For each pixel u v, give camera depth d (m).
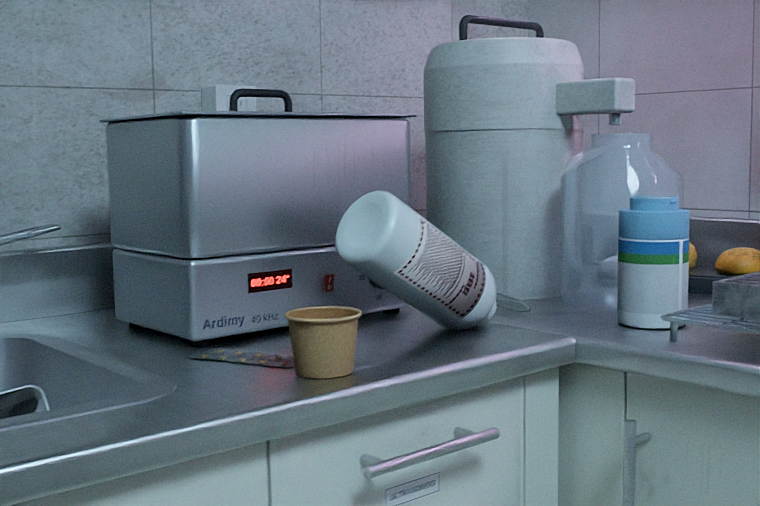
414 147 1.675
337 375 0.875
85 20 1.266
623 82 1.216
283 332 1.100
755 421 0.914
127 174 1.081
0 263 1.183
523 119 1.273
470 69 1.279
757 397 0.890
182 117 0.987
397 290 1.019
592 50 1.736
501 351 0.979
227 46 1.412
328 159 1.102
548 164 1.292
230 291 1.032
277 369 0.915
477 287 1.053
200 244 1.000
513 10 1.816
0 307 1.187
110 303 1.284
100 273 1.272
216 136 1.002
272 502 0.818
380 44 1.606
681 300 1.079
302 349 0.873
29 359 1.077
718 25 1.542
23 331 1.131
